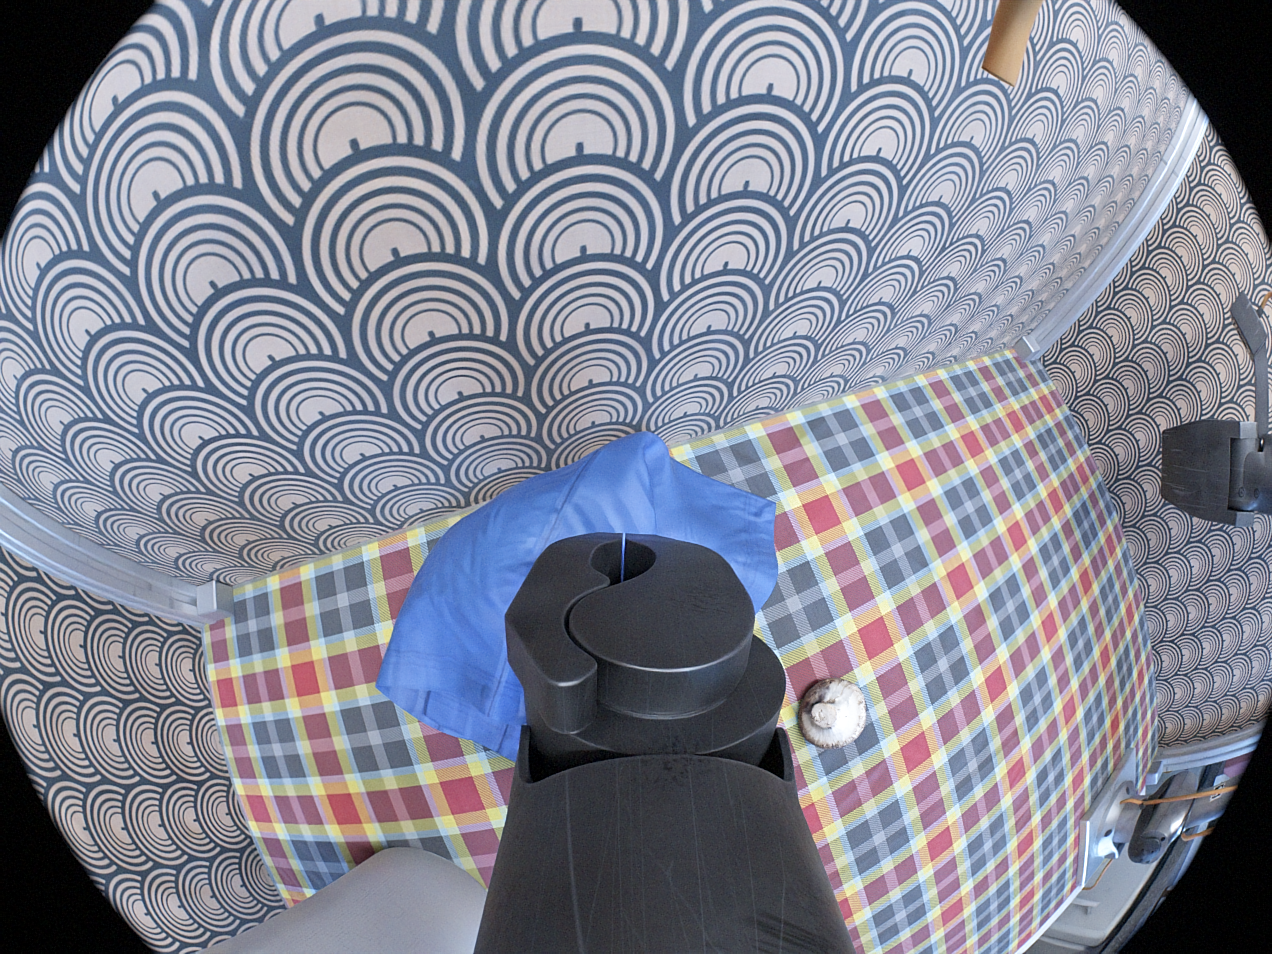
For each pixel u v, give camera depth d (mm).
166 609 192
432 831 215
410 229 114
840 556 310
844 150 133
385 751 235
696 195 142
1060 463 363
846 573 305
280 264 99
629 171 125
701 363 252
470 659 231
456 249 129
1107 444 345
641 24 75
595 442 294
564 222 136
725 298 204
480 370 190
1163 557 257
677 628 96
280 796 202
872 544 315
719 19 76
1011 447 364
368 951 82
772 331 244
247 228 81
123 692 122
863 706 235
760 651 109
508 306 163
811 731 242
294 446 176
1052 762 227
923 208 172
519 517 259
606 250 155
